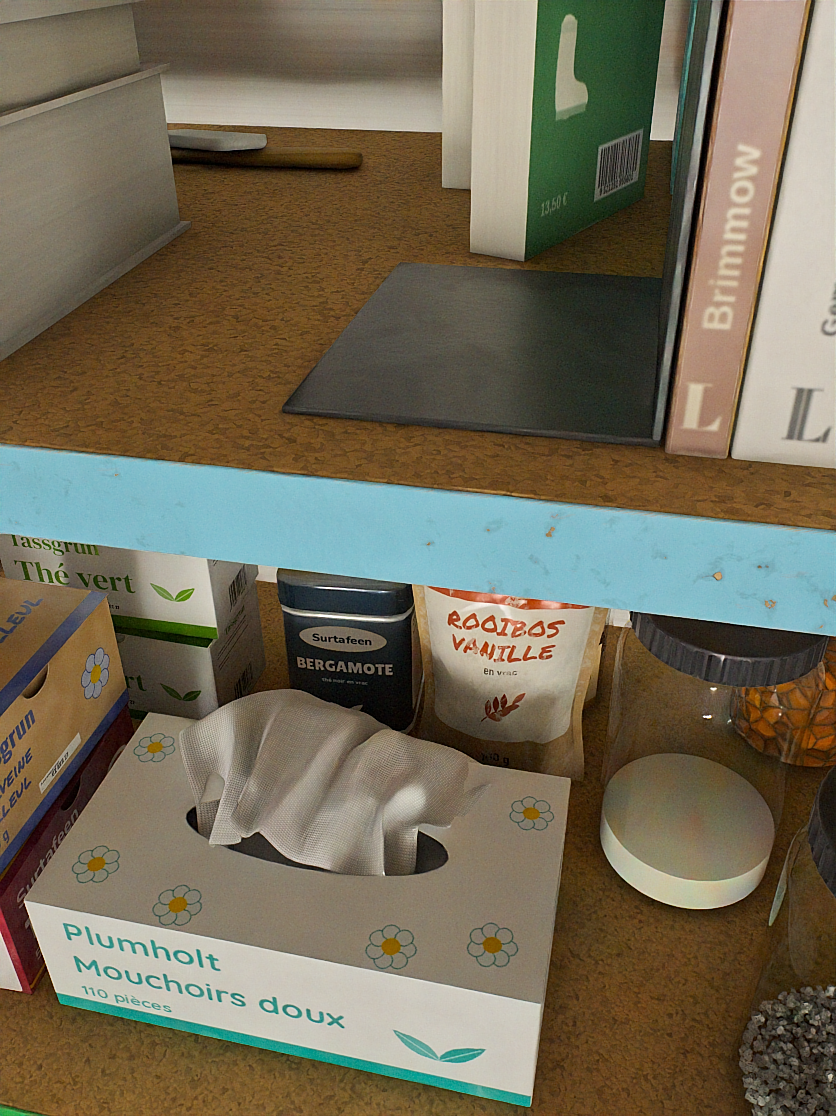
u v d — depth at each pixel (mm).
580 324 283
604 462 216
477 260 343
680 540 200
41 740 448
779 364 204
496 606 505
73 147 299
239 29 721
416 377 251
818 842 331
